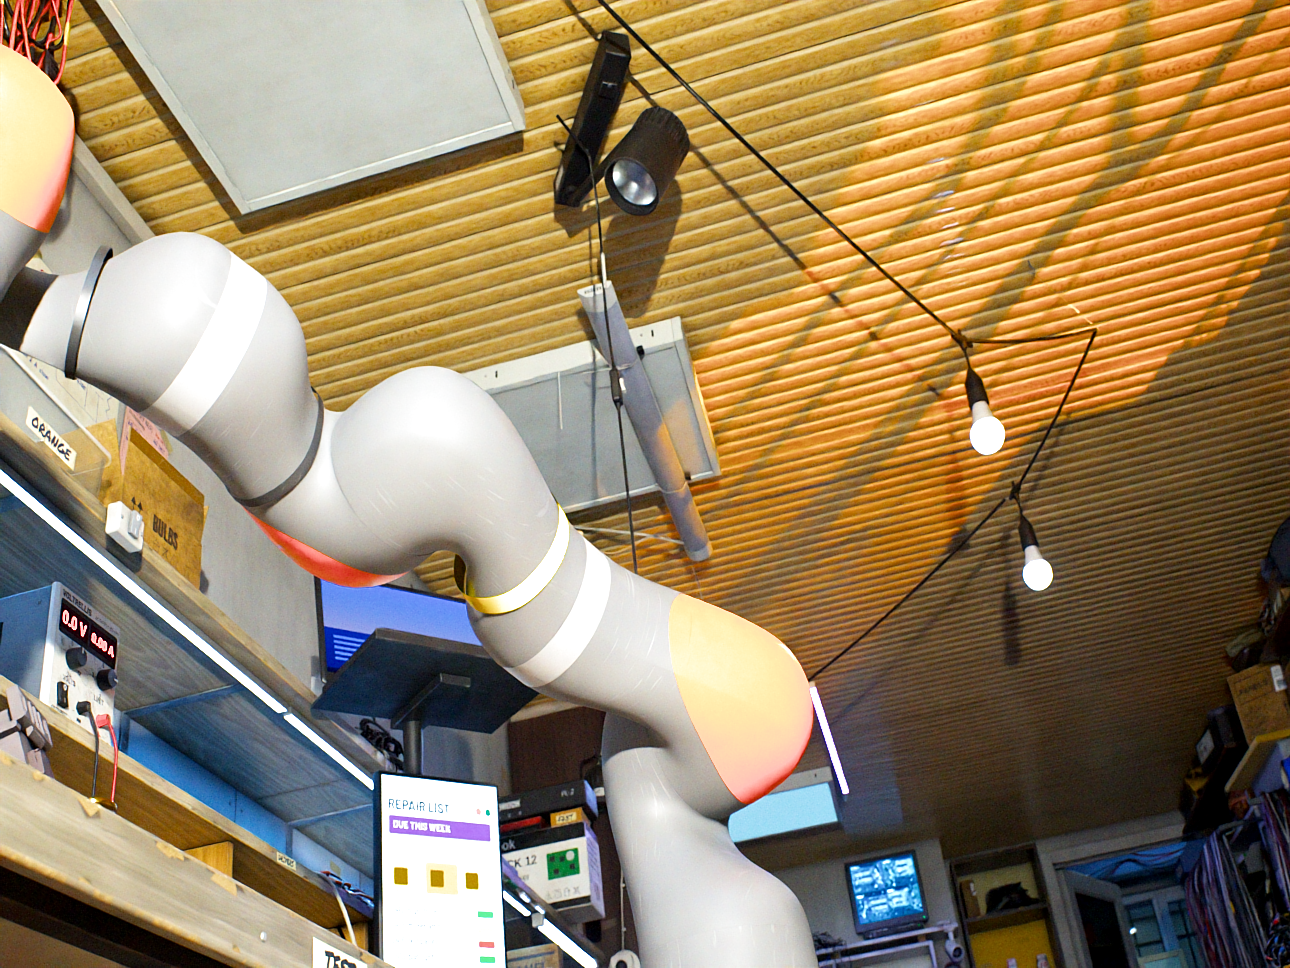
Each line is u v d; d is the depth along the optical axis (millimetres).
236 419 991
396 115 2359
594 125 2444
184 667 2058
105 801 959
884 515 3945
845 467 3682
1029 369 3404
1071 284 3130
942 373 3366
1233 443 3871
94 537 1719
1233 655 5082
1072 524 4165
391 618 2393
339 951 1082
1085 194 2875
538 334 3018
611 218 2738
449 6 2183
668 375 3115
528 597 1133
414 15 2188
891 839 6829
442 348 3012
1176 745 6170
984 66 2532
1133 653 5132
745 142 2396
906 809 6426
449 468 1054
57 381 2161
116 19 2109
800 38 2412
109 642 1548
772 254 2898
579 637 1169
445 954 2035
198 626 1955
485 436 1070
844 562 4174
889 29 2422
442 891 2079
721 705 1214
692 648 1215
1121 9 2452
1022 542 3404
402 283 2813
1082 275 3108
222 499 2692
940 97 2578
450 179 2588
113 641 1558
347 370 3032
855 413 3466
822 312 3099
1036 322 3238
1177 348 3415
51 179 907
